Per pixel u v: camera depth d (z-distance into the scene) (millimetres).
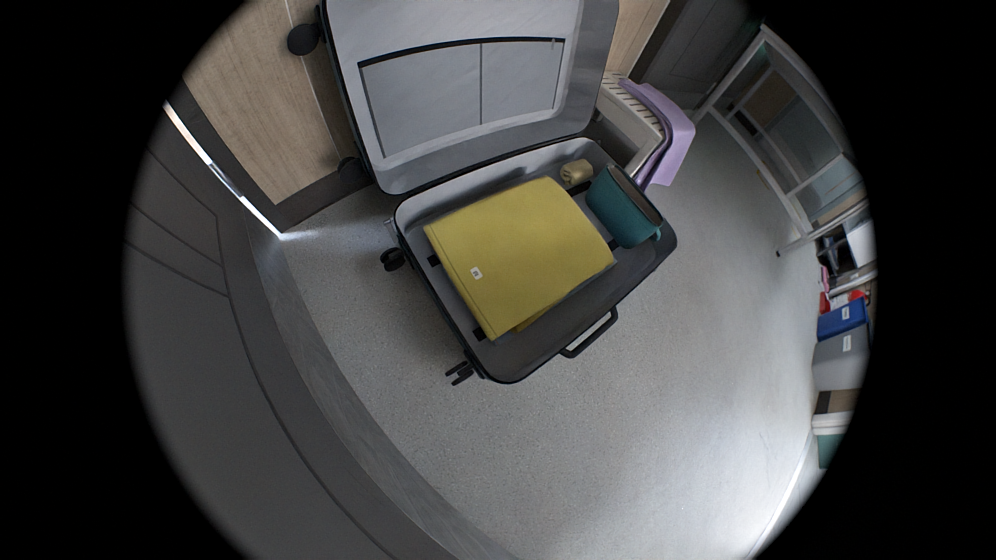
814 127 827
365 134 376
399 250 459
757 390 545
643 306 567
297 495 120
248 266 273
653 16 420
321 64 249
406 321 471
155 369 59
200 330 126
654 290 589
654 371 515
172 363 78
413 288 495
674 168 650
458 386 446
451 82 389
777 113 1118
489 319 420
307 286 455
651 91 565
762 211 928
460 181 477
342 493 172
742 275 694
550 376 478
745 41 565
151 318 70
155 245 90
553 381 476
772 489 411
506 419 438
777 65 635
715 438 472
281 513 91
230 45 116
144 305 66
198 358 109
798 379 602
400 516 216
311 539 93
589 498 396
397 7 223
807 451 478
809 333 720
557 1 318
